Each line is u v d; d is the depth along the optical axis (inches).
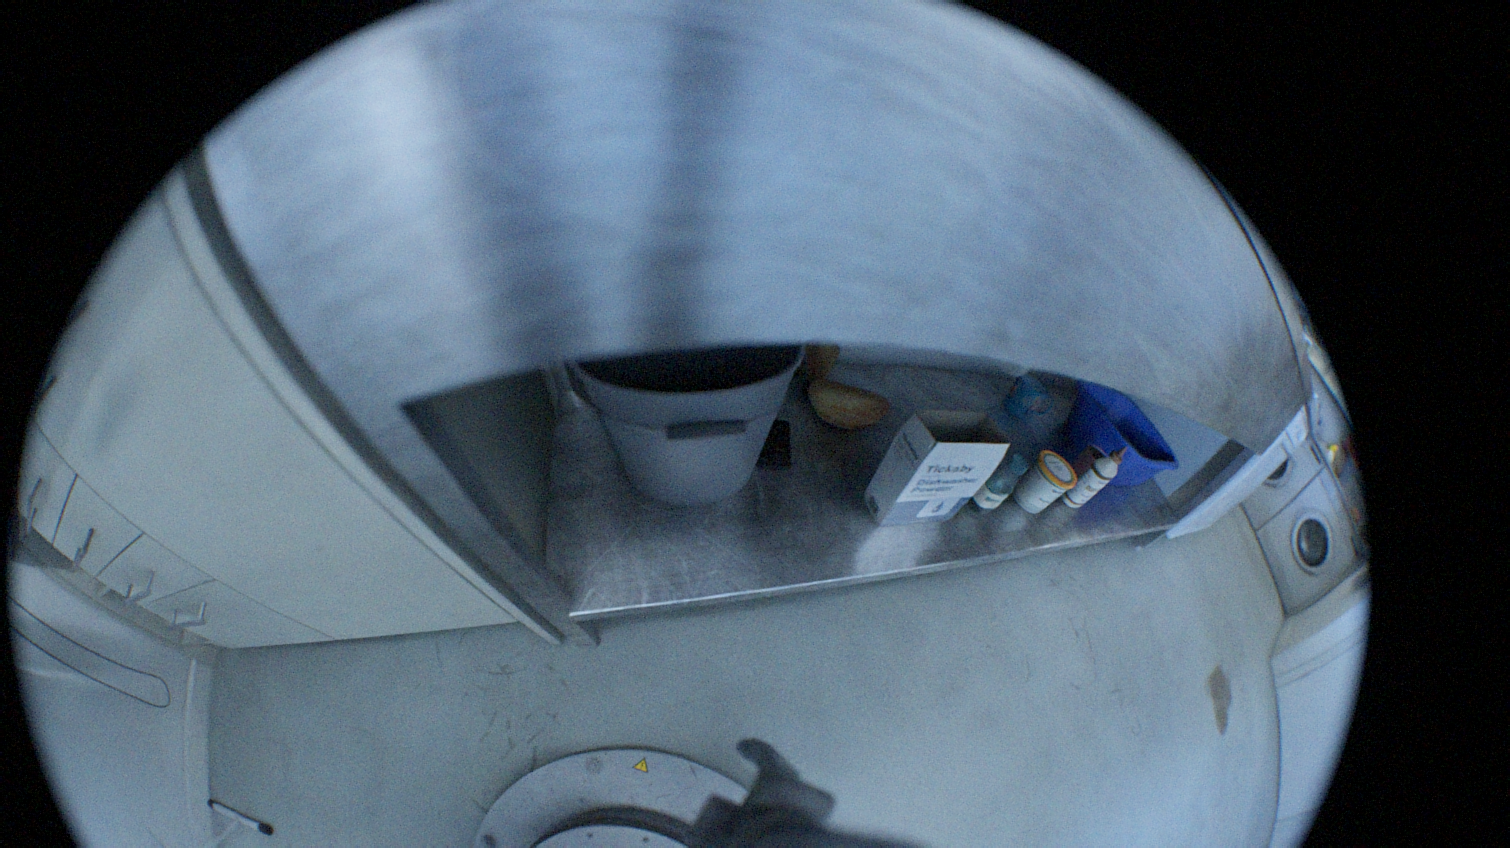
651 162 3.36
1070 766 21.23
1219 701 19.55
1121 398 25.33
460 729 25.02
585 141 2.85
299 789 21.21
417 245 3.72
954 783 22.20
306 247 2.75
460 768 23.65
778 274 5.44
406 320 4.93
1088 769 20.73
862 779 23.04
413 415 7.90
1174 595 27.53
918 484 18.88
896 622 28.27
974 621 27.98
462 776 23.37
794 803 8.13
